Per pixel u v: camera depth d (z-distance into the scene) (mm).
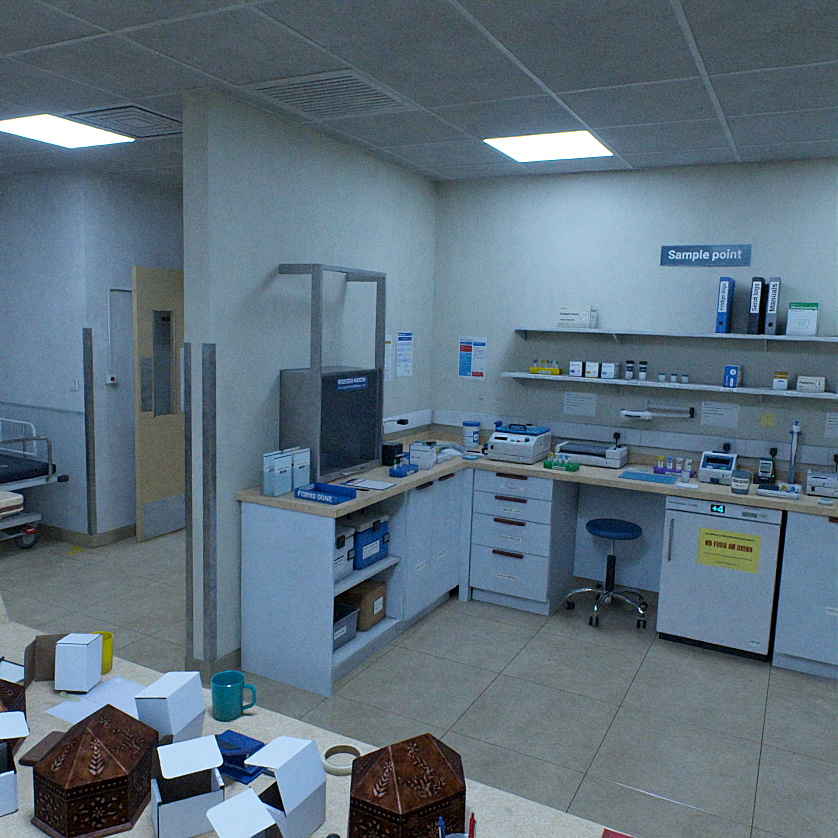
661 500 4560
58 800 1335
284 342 3756
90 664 1865
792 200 4092
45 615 4202
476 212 4966
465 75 2875
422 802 1310
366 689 3490
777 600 4336
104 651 1954
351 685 3523
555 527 4419
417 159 4410
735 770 2948
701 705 3448
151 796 1402
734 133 3585
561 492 4465
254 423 3607
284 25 2432
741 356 4293
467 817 1446
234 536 3552
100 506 5433
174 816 1345
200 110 3172
